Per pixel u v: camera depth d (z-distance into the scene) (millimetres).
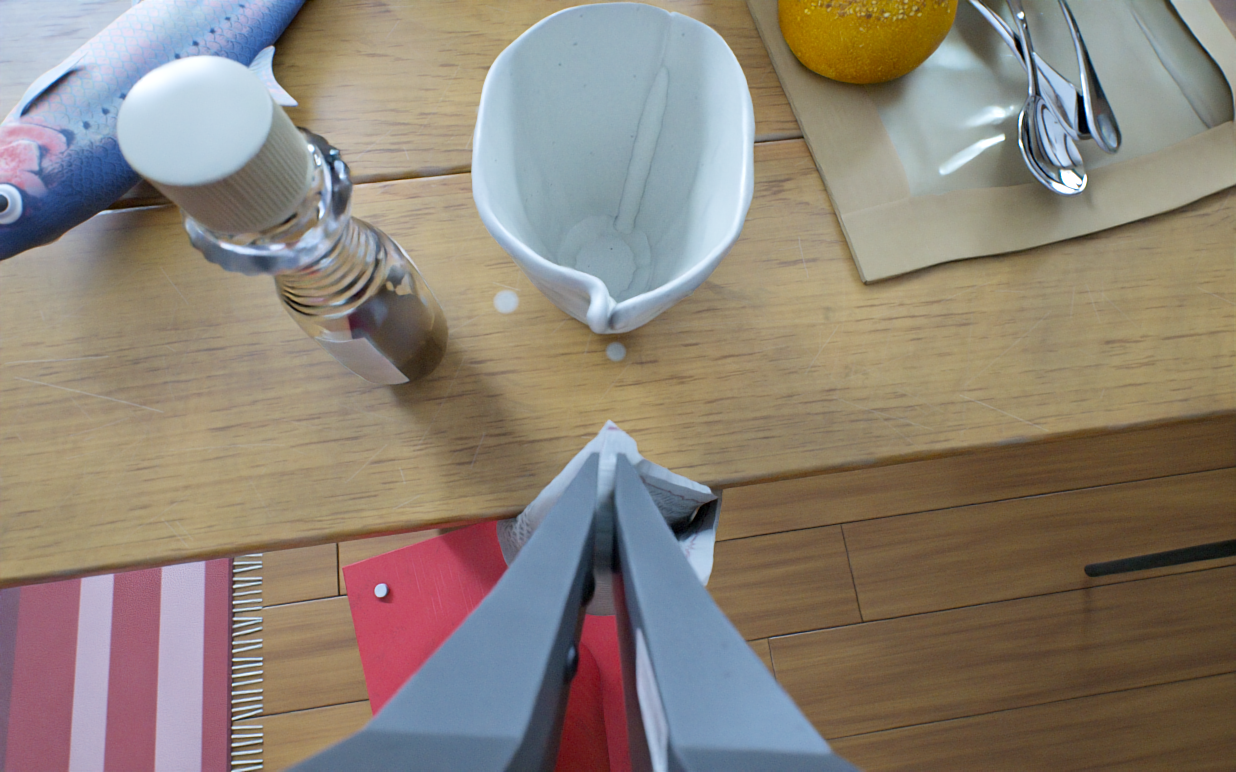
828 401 242
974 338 251
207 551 222
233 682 897
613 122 211
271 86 252
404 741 62
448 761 59
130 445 230
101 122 226
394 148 264
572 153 218
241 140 109
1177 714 924
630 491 105
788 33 266
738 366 245
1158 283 259
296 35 277
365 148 264
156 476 228
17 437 230
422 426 235
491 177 172
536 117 197
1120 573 974
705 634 78
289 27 278
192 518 224
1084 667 937
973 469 1007
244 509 226
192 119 110
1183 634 953
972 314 253
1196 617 960
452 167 263
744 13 287
